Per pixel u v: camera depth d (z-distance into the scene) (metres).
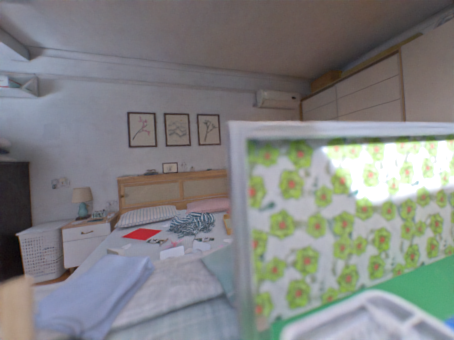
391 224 0.623
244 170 0.420
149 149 2.478
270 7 1.714
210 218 1.664
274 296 0.478
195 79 2.719
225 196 2.614
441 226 0.710
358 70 2.230
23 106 2.044
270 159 0.486
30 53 2.074
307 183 0.520
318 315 0.414
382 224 0.609
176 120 2.599
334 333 0.392
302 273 0.507
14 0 1.474
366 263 0.582
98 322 0.547
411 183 0.661
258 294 0.464
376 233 0.599
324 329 0.388
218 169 2.750
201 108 2.737
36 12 1.601
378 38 2.290
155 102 2.521
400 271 0.631
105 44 2.083
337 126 0.509
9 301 0.319
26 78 2.060
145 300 0.652
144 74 2.484
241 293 0.409
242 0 1.619
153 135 2.490
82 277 0.732
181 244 1.347
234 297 0.694
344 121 2.466
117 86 2.370
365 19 1.946
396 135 0.642
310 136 0.487
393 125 0.581
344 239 0.557
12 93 1.928
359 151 0.586
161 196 2.332
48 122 2.117
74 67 2.218
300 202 0.511
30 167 2.049
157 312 0.622
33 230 1.750
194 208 2.042
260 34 2.082
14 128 2.012
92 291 0.690
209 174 2.544
